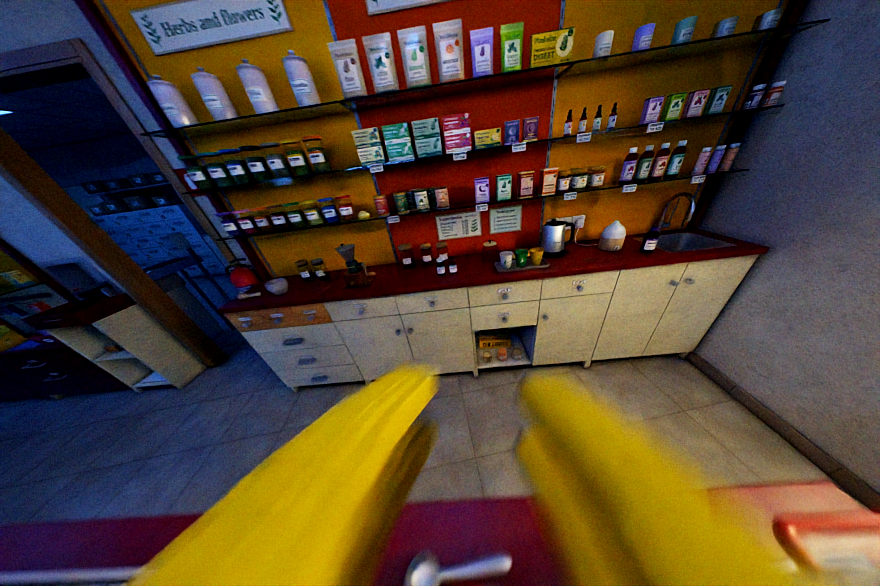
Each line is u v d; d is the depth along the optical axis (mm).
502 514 398
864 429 941
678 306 1383
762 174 1167
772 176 1131
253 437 1568
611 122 1067
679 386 1504
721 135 1240
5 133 1320
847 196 922
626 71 1095
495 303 1357
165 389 2091
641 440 62
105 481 1434
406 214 1273
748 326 1293
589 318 1429
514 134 1089
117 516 1260
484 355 1733
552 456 95
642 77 1108
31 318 1567
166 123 1165
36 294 1798
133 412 1899
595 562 59
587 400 84
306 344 1532
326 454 55
